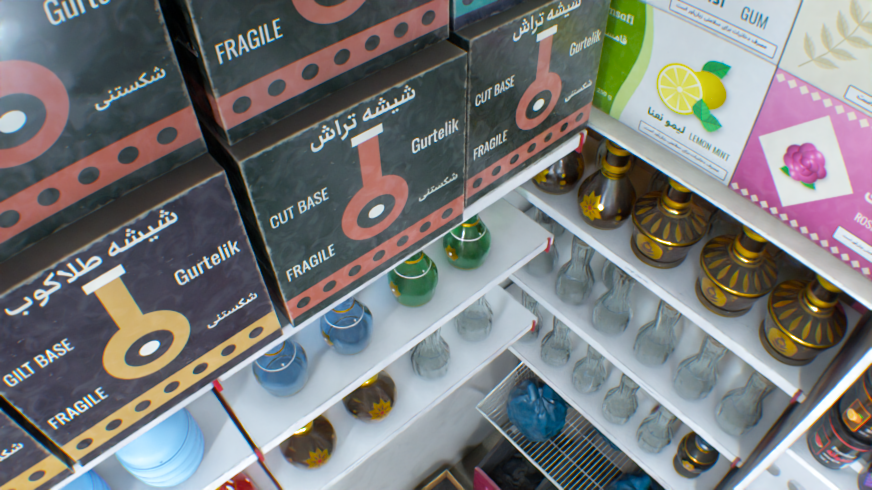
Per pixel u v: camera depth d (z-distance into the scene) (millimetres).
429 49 718
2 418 550
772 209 923
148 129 540
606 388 1739
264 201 642
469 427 2616
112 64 481
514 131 918
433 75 699
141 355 643
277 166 625
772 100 831
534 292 1578
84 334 572
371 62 672
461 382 1445
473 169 900
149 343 641
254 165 604
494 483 2253
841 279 843
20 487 616
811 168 834
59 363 569
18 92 438
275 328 779
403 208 812
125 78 497
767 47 798
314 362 1116
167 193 563
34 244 523
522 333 1533
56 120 474
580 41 901
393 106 687
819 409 933
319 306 815
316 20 589
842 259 862
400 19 664
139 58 495
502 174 966
